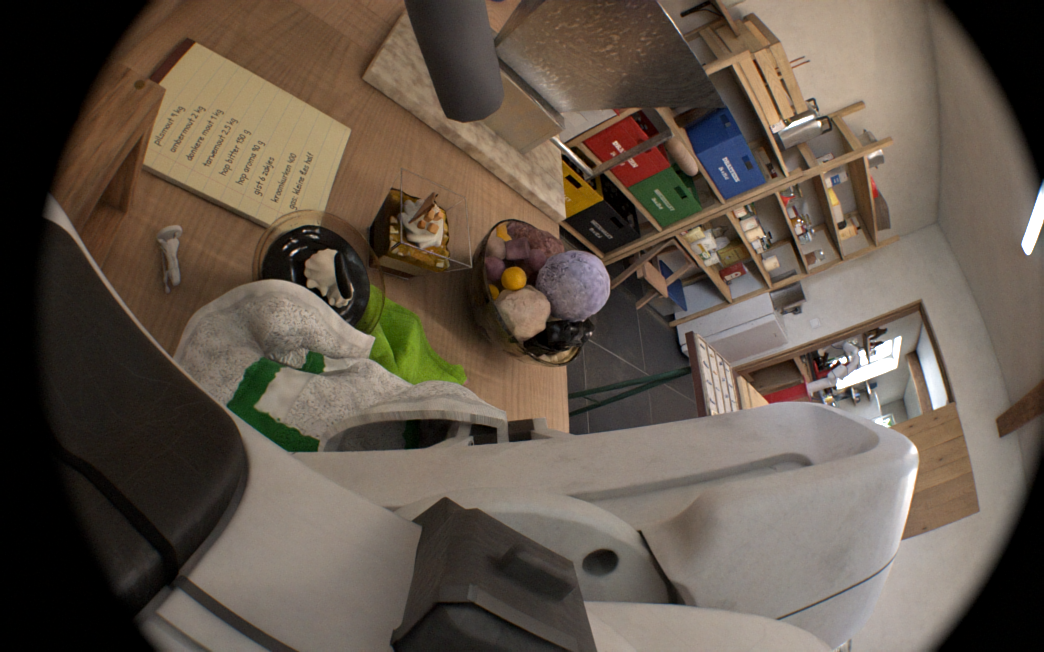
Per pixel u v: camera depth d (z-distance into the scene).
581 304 0.416
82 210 0.108
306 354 0.222
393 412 0.171
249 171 0.290
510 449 0.120
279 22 0.349
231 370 0.188
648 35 0.412
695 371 1.412
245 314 0.213
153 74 0.217
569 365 2.241
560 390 0.544
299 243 0.256
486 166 0.575
